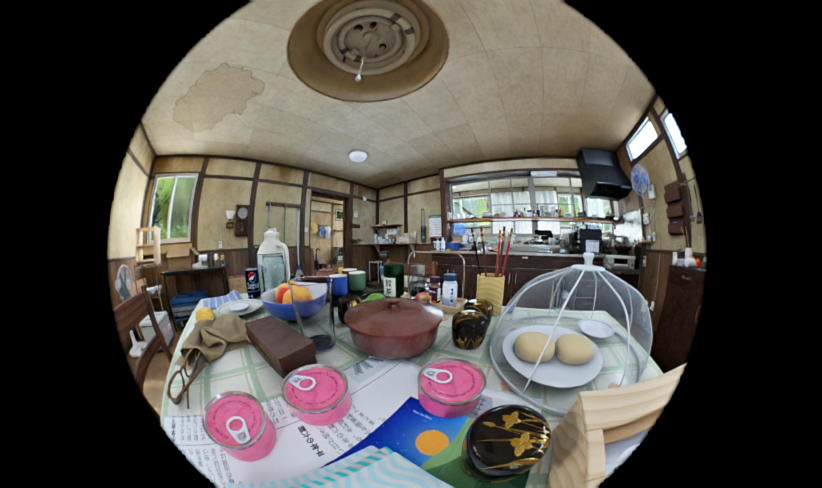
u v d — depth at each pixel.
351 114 1.451
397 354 0.241
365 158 2.489
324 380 0.162
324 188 3.107
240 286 1.655
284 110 1.080
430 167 3.051
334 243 5.656
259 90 0.649
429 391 0.154
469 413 0.136
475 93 1.087
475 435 0.069
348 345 0.299
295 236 2.689
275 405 0.116
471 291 2.266
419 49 0.328
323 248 5.299
